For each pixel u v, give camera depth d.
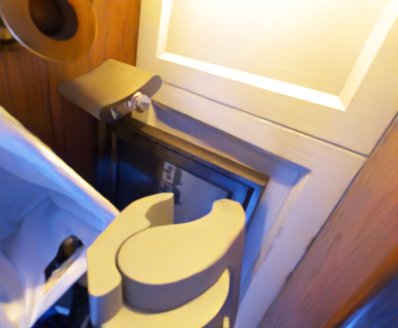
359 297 0.074
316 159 0.203
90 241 0.262
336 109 0.184
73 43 0.119
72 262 0.255
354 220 0.124
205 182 0.277
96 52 0.285
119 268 0.084
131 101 0.231
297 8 0.193
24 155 0.155
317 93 0.196
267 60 0.219
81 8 0.115
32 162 0.173
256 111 0.230
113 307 0.075
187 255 0.093
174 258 0.090
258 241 0.275
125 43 0.311
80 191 0.198
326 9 0.180
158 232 0.110
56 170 0.170
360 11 0.167
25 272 0.230
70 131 0.304
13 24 0.097
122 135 0.313
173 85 0.299
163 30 0.292
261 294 0.281
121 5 0.284
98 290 0.072
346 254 0.106
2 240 0.257
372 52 0.164
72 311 0.310
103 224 0.257
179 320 0.076
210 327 0.077
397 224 0.073
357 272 0.083
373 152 0.176
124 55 0.318
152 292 0.077
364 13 0.166
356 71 0.174
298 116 0.205
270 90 0.216
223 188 0.257
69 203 0.269
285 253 0.245
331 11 0.178
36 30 0.104
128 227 0.114
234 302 0.128
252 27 0.221
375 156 0.160
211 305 0.082
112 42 0.296
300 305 0.138
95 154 0.345
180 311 0.079
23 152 0.152
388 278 0.066
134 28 0.312
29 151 0.150
